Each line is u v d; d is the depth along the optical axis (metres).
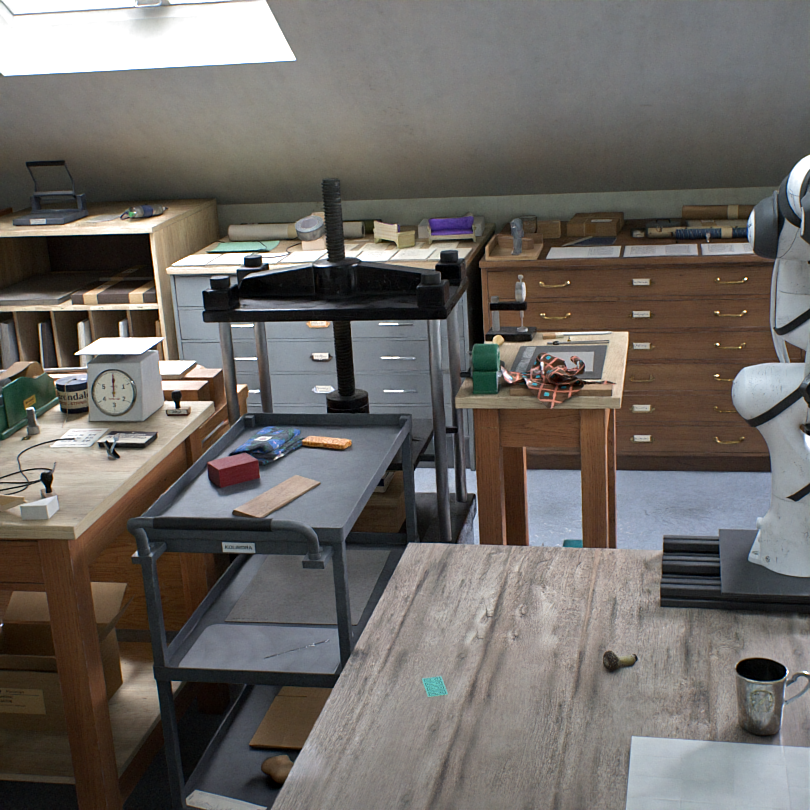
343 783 1.891
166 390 3.582
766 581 2.345
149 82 5.042
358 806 1.834
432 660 2.231
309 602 3.071
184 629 2.931
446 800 1.835
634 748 1.933
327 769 1.929
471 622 2.359
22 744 3.051
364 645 2.298
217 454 3.139
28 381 3.287
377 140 5.397
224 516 2.746
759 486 4.929
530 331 3.798
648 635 2.271
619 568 2.544
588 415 3.263
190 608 3.458
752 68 4.698
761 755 1.896
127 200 6.130
